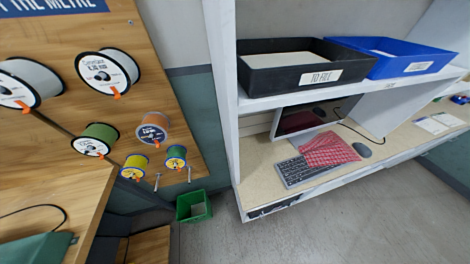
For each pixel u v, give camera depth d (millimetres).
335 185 1323
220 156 860
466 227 1126
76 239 404
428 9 462
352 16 411
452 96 1077
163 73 379
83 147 381
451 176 1377
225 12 133
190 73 423
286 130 592
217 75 305
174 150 592
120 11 262
